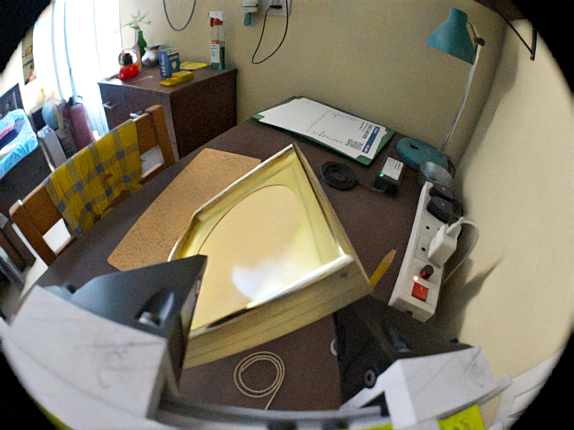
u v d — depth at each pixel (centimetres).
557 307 9.8
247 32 77.7
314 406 22.0
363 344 7.6
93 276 30.1
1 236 74.2
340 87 75.5
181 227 38.0
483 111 51.6
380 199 46.7
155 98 74.6
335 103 80.2
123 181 46.4
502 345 15.8
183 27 83.9
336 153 56.5
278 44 75.8
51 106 161.1
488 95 48.4
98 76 128.1
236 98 100.8
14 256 86.0
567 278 9.7
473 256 34.5
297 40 71.6
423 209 40.4
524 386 8.3
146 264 32.6
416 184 51.5
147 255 33.7
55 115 163.4
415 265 32.0
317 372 25.0
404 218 43.6
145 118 45.0
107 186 42.6
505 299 19.7
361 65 66.8
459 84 52.8
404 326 7.9
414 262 32.4
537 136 20.8
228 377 23.8
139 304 5.9
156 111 46.2
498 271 24.2
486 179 39.9
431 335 7.3
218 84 86.5
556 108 14.6
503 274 22.6
